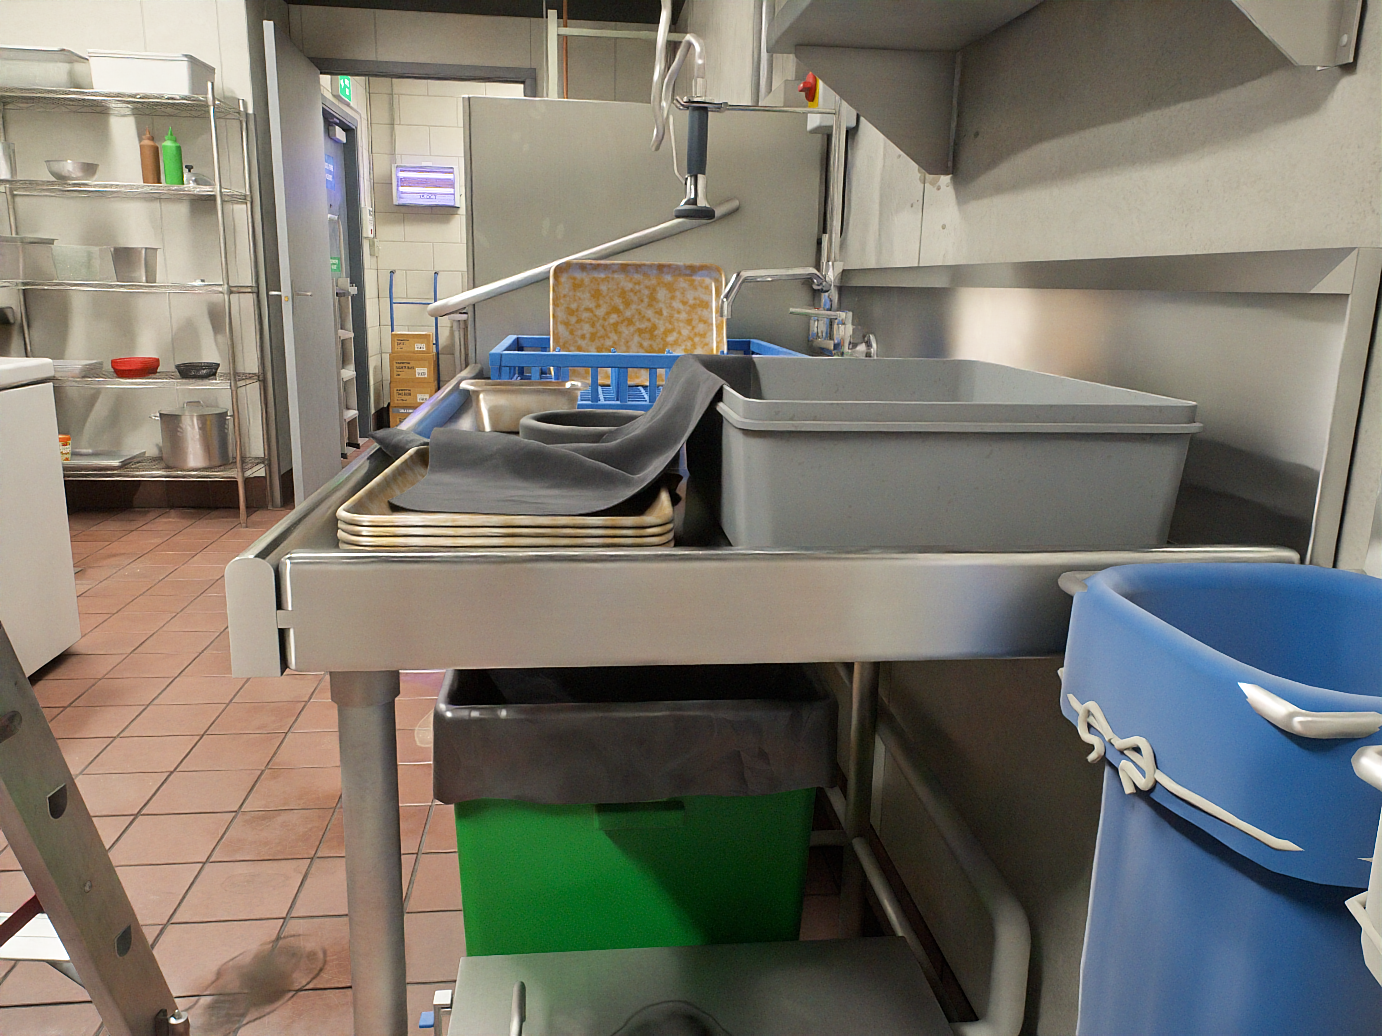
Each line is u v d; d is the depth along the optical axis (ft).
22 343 15.849
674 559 2.270
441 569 2.212
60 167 14.293
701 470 3.374
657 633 2.296
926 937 5.325
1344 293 2.295
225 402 16.356
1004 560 2.352
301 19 17.503
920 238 5.395
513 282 6.984
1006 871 4.334
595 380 5.335
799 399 3.913
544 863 4.221
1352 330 2.316
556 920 4.296
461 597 2.230
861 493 2.478
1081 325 3.501
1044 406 2.466
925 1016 3.725
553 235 7.098
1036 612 2.384
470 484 3.165
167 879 6.480
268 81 14.460
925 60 4.776
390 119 24.480
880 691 6.102
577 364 5.301
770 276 5.743
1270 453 2.559
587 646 2.285
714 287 6.602
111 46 15.103
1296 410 2.467
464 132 6.896
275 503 16.773
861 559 2.315
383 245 25.081
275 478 16.686
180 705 9.066
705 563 2.276
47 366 9.611
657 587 2.273
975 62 4.645
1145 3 3.274
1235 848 1.658
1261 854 1.617
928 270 4.932
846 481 2.466
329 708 9.068
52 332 15.860
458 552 2.237
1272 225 2.682
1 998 5.408
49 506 9.636
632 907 4.319
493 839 4.167
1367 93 2.367
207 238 15.804
